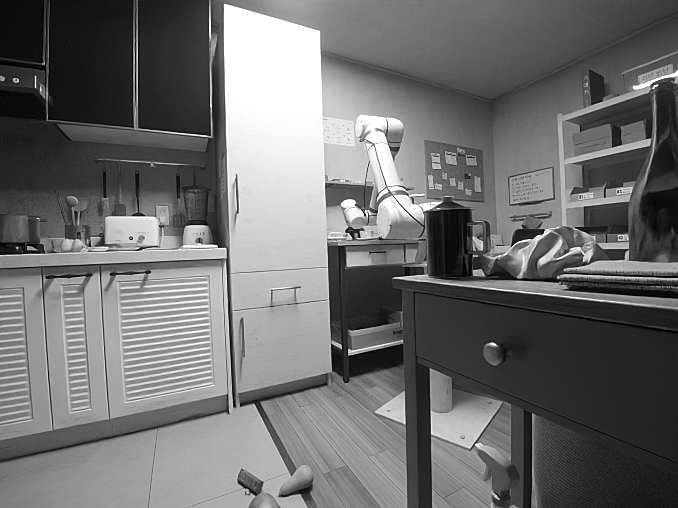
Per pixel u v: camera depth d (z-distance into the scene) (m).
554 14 2.032
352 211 2.007
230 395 1.530
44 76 1.383
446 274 0.524
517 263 0.472
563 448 0.683
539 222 2.905
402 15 2.038
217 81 1.837
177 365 1.426
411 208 1.397
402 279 0.555
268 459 1.182
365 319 2.268
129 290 1.343
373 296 2.609
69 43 1.423
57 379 1.218
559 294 0.327
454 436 1.263
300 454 1.208
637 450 0.273
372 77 2.628
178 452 1.232
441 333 0.490
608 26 2.141
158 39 1.600
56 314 1.221
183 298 1.442
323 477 1.077
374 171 1.547
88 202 1.730
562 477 0.684
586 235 0.454
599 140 2.200
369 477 1.069
